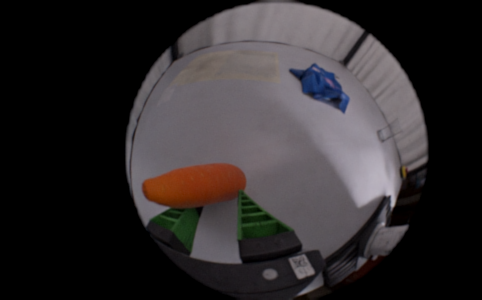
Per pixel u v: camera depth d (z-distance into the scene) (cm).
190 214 6.3
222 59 28.7
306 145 23.3
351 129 30.3
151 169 12.1
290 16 25.2
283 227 5.9
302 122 25.2
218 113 20.8
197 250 10.3
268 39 45.0
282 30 38.8
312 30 37.4
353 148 27.5
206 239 12.2
